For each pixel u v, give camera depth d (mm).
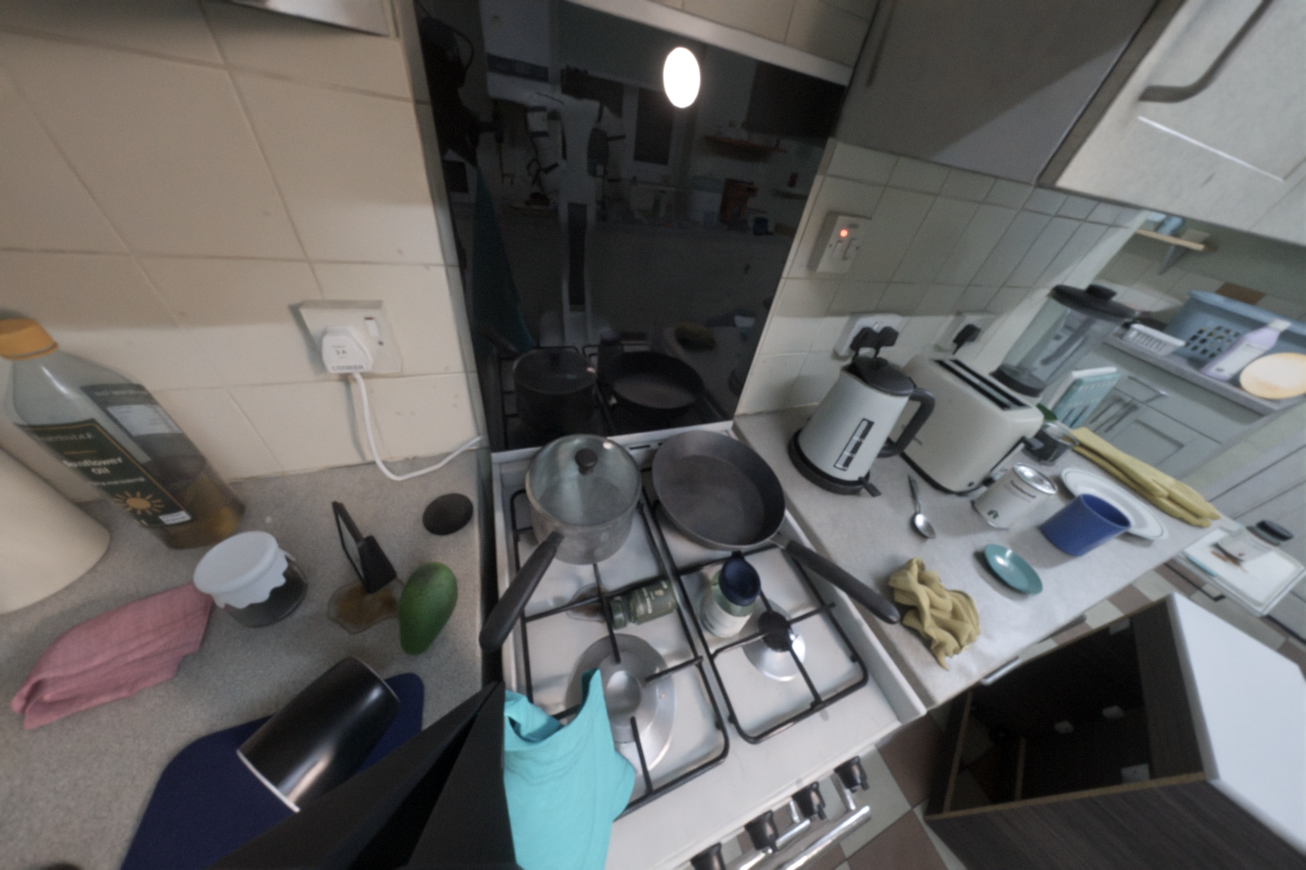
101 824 312
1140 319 2232
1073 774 1047
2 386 399
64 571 420
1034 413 721
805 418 928
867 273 748
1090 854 805
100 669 367
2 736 337
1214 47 307
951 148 410
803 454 775
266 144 358
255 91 336
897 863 1049
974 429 729
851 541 667
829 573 532
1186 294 1887
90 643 377
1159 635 862
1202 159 394
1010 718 1274
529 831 150
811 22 451
